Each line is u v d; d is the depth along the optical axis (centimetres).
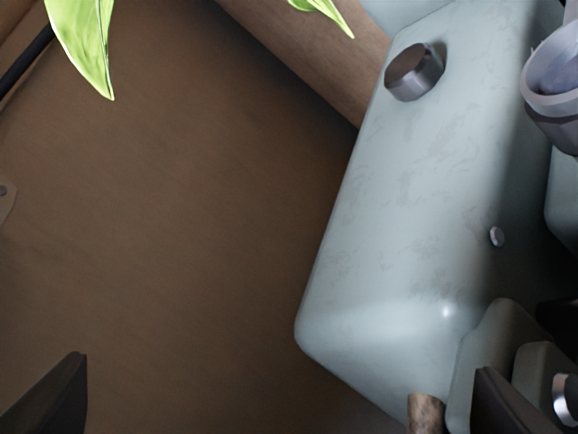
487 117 27.0
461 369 22.1
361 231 28.1
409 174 28.0
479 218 24.3
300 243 47.4
